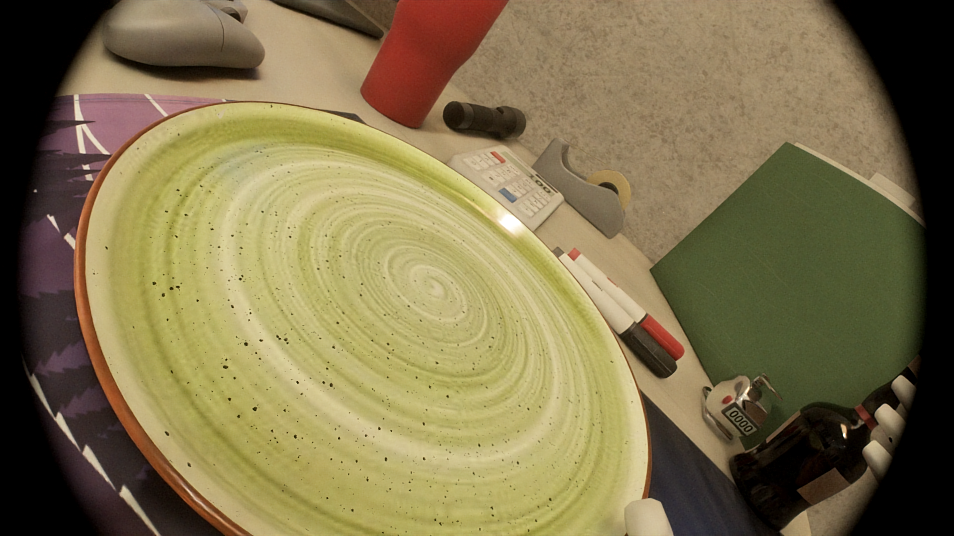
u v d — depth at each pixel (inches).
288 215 6.64
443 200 10.88
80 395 3.33
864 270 11.47
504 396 6.69
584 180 22.17
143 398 3.24
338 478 4.14
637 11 20.72
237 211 5.97
